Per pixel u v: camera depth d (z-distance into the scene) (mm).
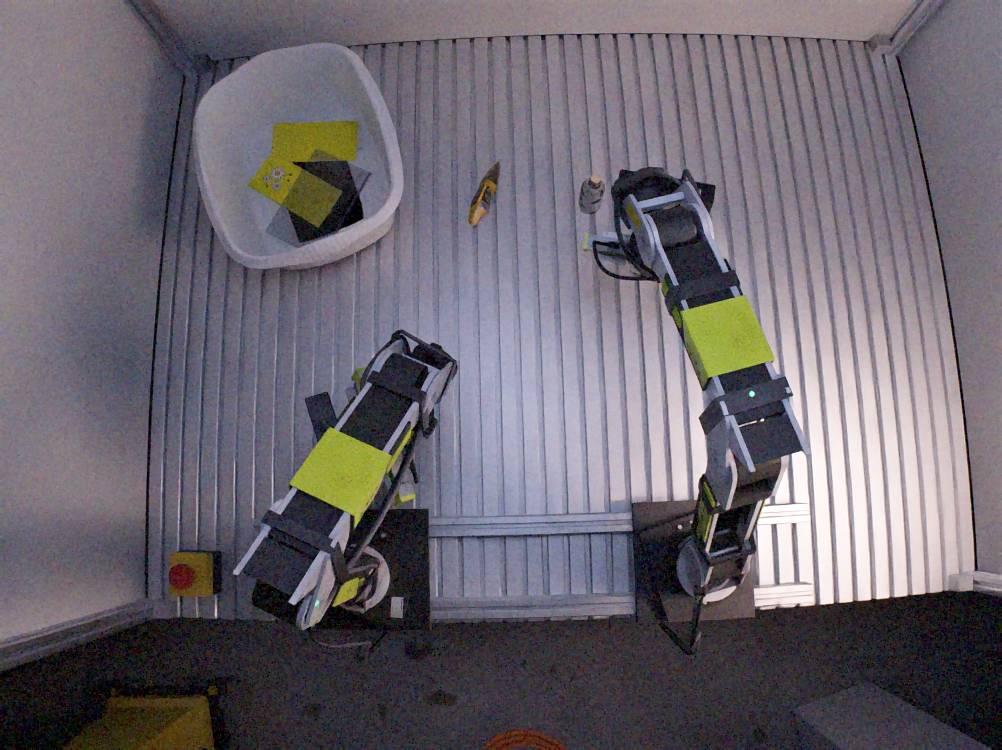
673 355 1040
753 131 1106
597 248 838
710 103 1126
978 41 889
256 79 1017
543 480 1025
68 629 757
